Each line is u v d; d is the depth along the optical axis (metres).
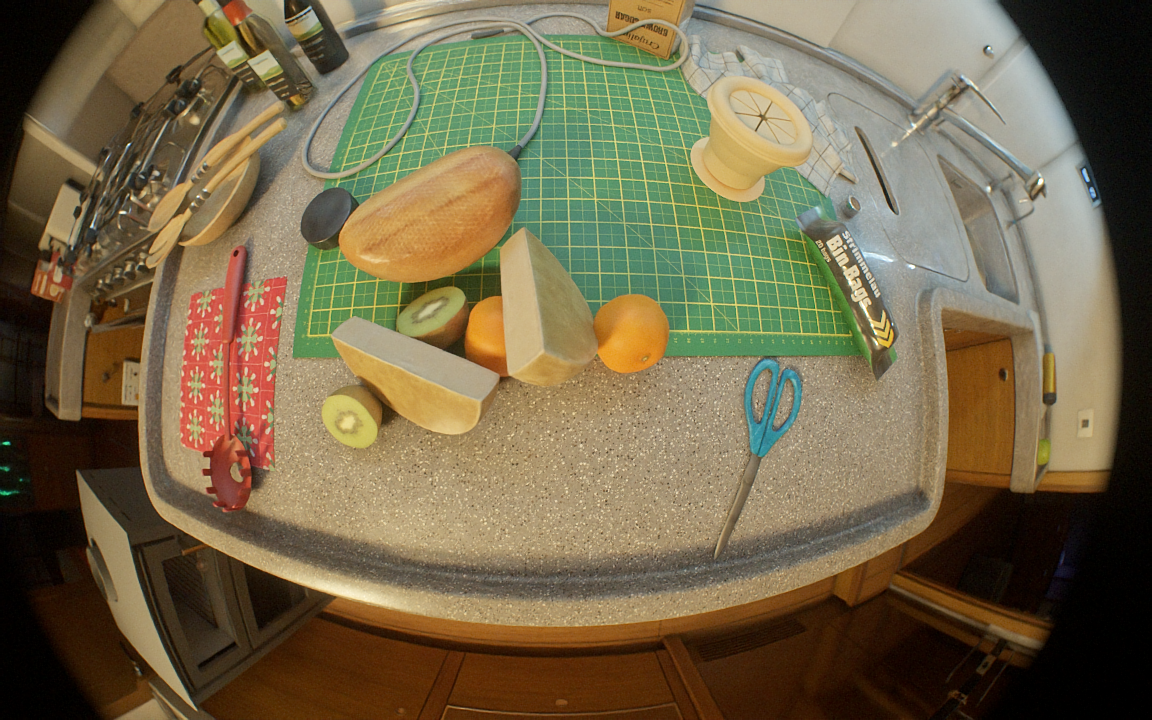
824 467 0.269
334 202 0.293
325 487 0.278
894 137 0.330
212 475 0.252
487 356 0.237
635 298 0.243
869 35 0.253
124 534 0.246
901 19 0.164
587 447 0.280
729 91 0.223
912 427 0.268
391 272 0.242
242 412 0.289
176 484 0.278
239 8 0.145
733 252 0.297
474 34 0.342
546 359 0.184
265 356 0.296
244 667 0.426
